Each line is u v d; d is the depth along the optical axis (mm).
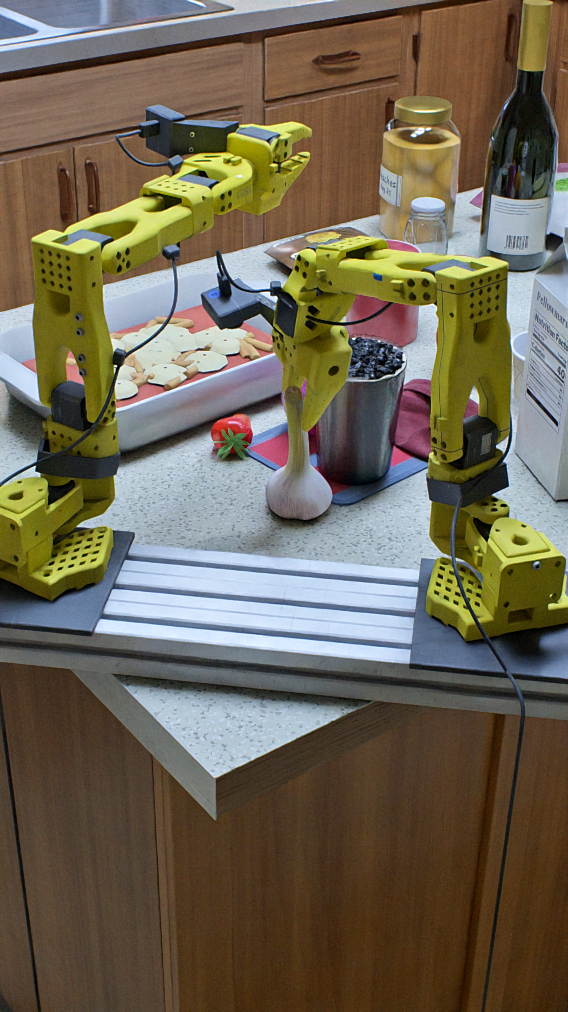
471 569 1063
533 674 984
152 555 1118
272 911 1294
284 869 1276
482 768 1407
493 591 1004
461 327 968
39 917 1531
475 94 3453
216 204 1107
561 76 3415
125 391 1353
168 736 1001
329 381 1141
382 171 1793
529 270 1737
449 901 1487
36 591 1056
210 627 1044
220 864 1194
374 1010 1494
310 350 1126
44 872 1462
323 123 3208
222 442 1324
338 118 3228
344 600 1067
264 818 1223
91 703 1195
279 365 1402
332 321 1127
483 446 1025
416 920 1462
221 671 1034
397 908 1428
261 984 1338
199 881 1187
